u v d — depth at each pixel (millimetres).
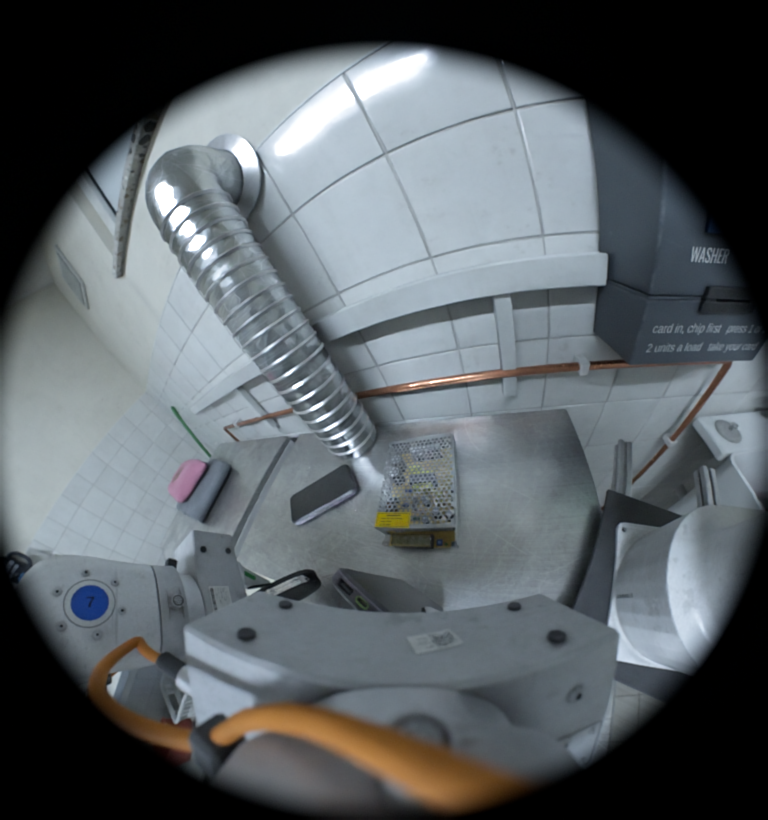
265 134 83
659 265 54
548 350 253
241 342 221
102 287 267
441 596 179
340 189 150
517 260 157
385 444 378
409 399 424
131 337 463
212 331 382
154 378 662
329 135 91
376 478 334
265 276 182
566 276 143
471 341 290
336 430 331
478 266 182
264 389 516
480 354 302
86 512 447
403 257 216
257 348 222
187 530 472
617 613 69
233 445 724
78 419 459
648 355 112
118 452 670
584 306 177
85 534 412
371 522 282
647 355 112
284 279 268
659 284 64
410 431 374
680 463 257
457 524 202
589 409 294
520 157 77
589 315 182
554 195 95
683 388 155
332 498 322
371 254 221
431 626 54
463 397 381
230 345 410
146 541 731
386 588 133
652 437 260
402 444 304
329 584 235
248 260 157
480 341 284
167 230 95
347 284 264
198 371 528
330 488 338
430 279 207
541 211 116
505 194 116
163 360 525
